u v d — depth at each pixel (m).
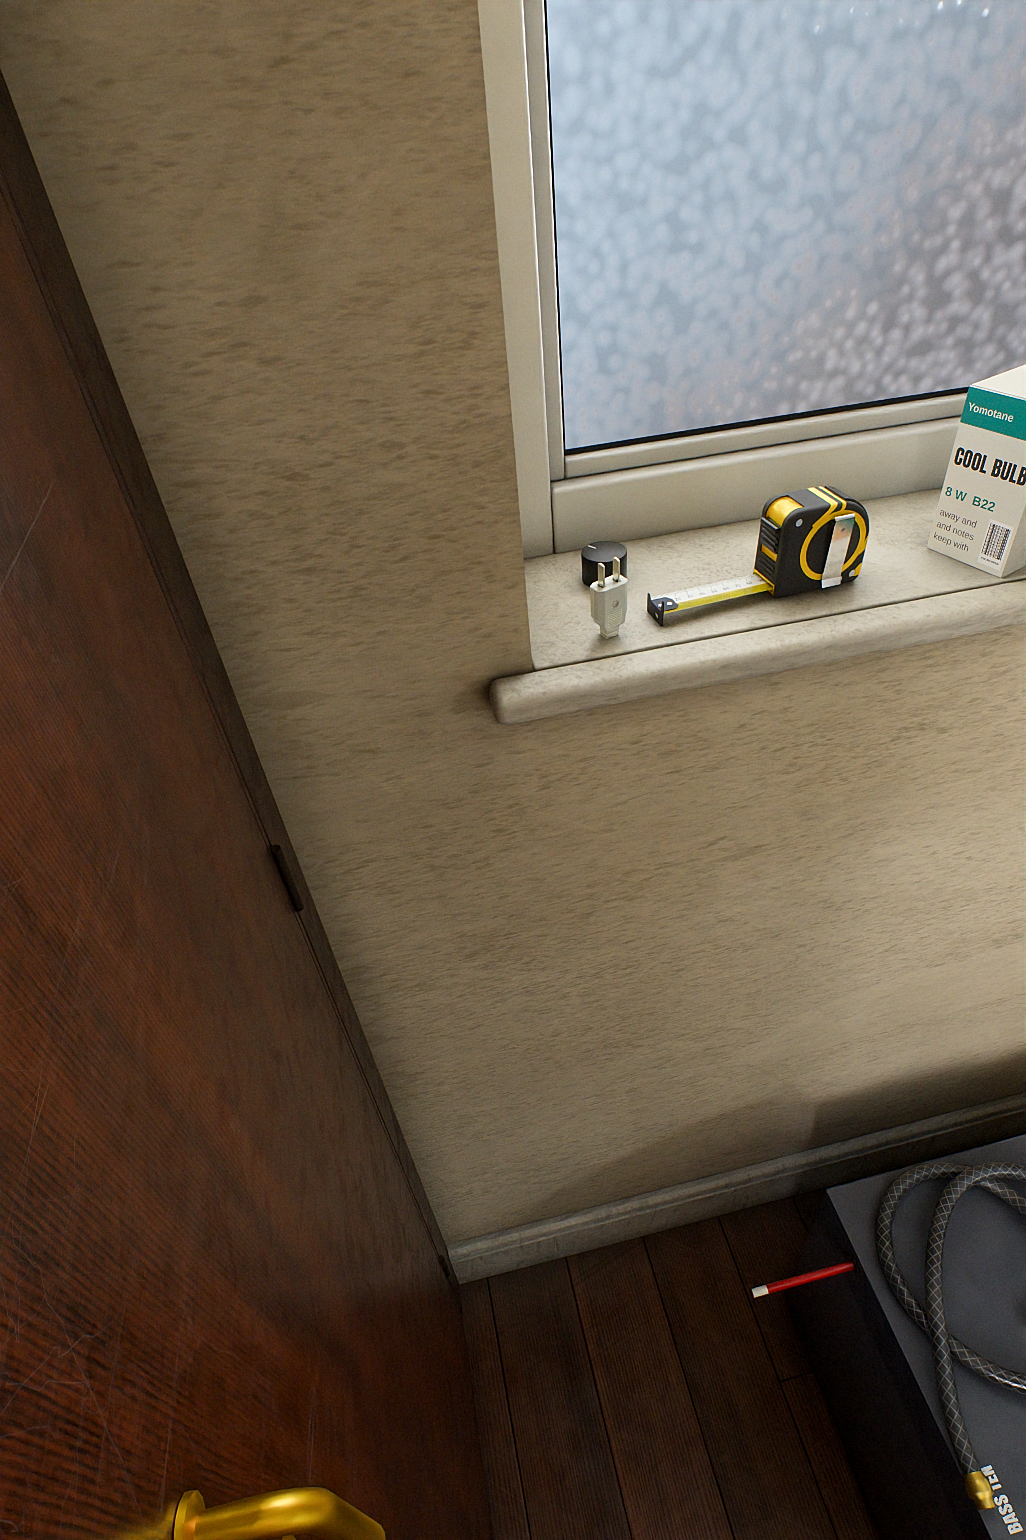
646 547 0.699
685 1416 1.143
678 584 0.649
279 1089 0.454
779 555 0.596
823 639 0.580
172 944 0.333
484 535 0.509
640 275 0.607
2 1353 0.177
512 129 0.510
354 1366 0.494
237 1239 0.338
